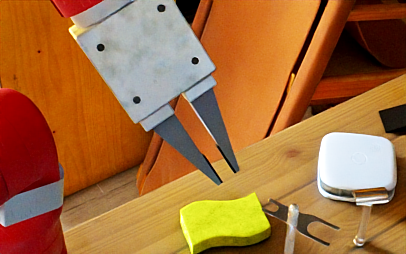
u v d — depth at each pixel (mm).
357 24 1484
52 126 1800
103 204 1969
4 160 630
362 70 1604
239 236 965
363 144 1108
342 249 1000
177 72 604
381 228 1035
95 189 2004
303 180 1087
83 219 1924
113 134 1953
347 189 1046
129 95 592
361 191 941
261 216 993
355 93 1539
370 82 1540
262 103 1546
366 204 949
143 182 1952
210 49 1694
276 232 1010
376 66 1632
